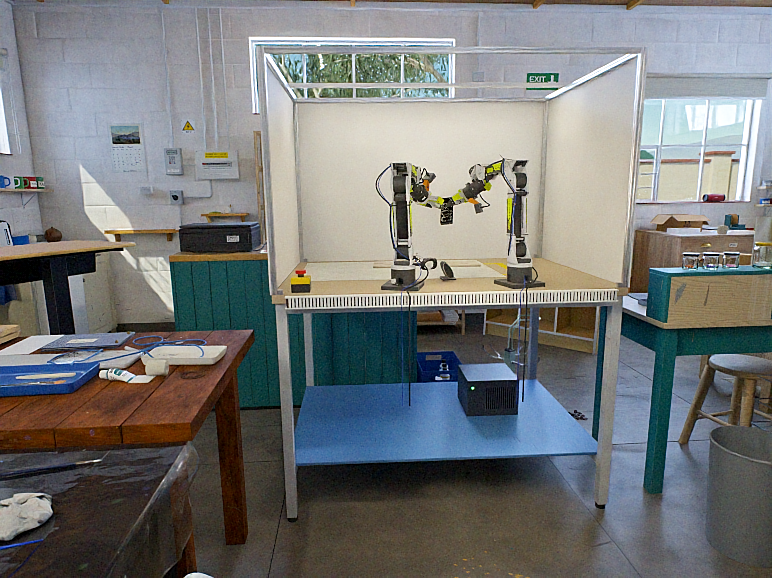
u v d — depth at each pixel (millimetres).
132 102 4466
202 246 3040
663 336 2074
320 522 2034
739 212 5065
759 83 4803
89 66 4388
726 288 2015
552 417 2417
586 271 2263
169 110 4476
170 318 4842
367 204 2731
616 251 1995
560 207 2538
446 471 2396
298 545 1902
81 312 4047
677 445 2613
